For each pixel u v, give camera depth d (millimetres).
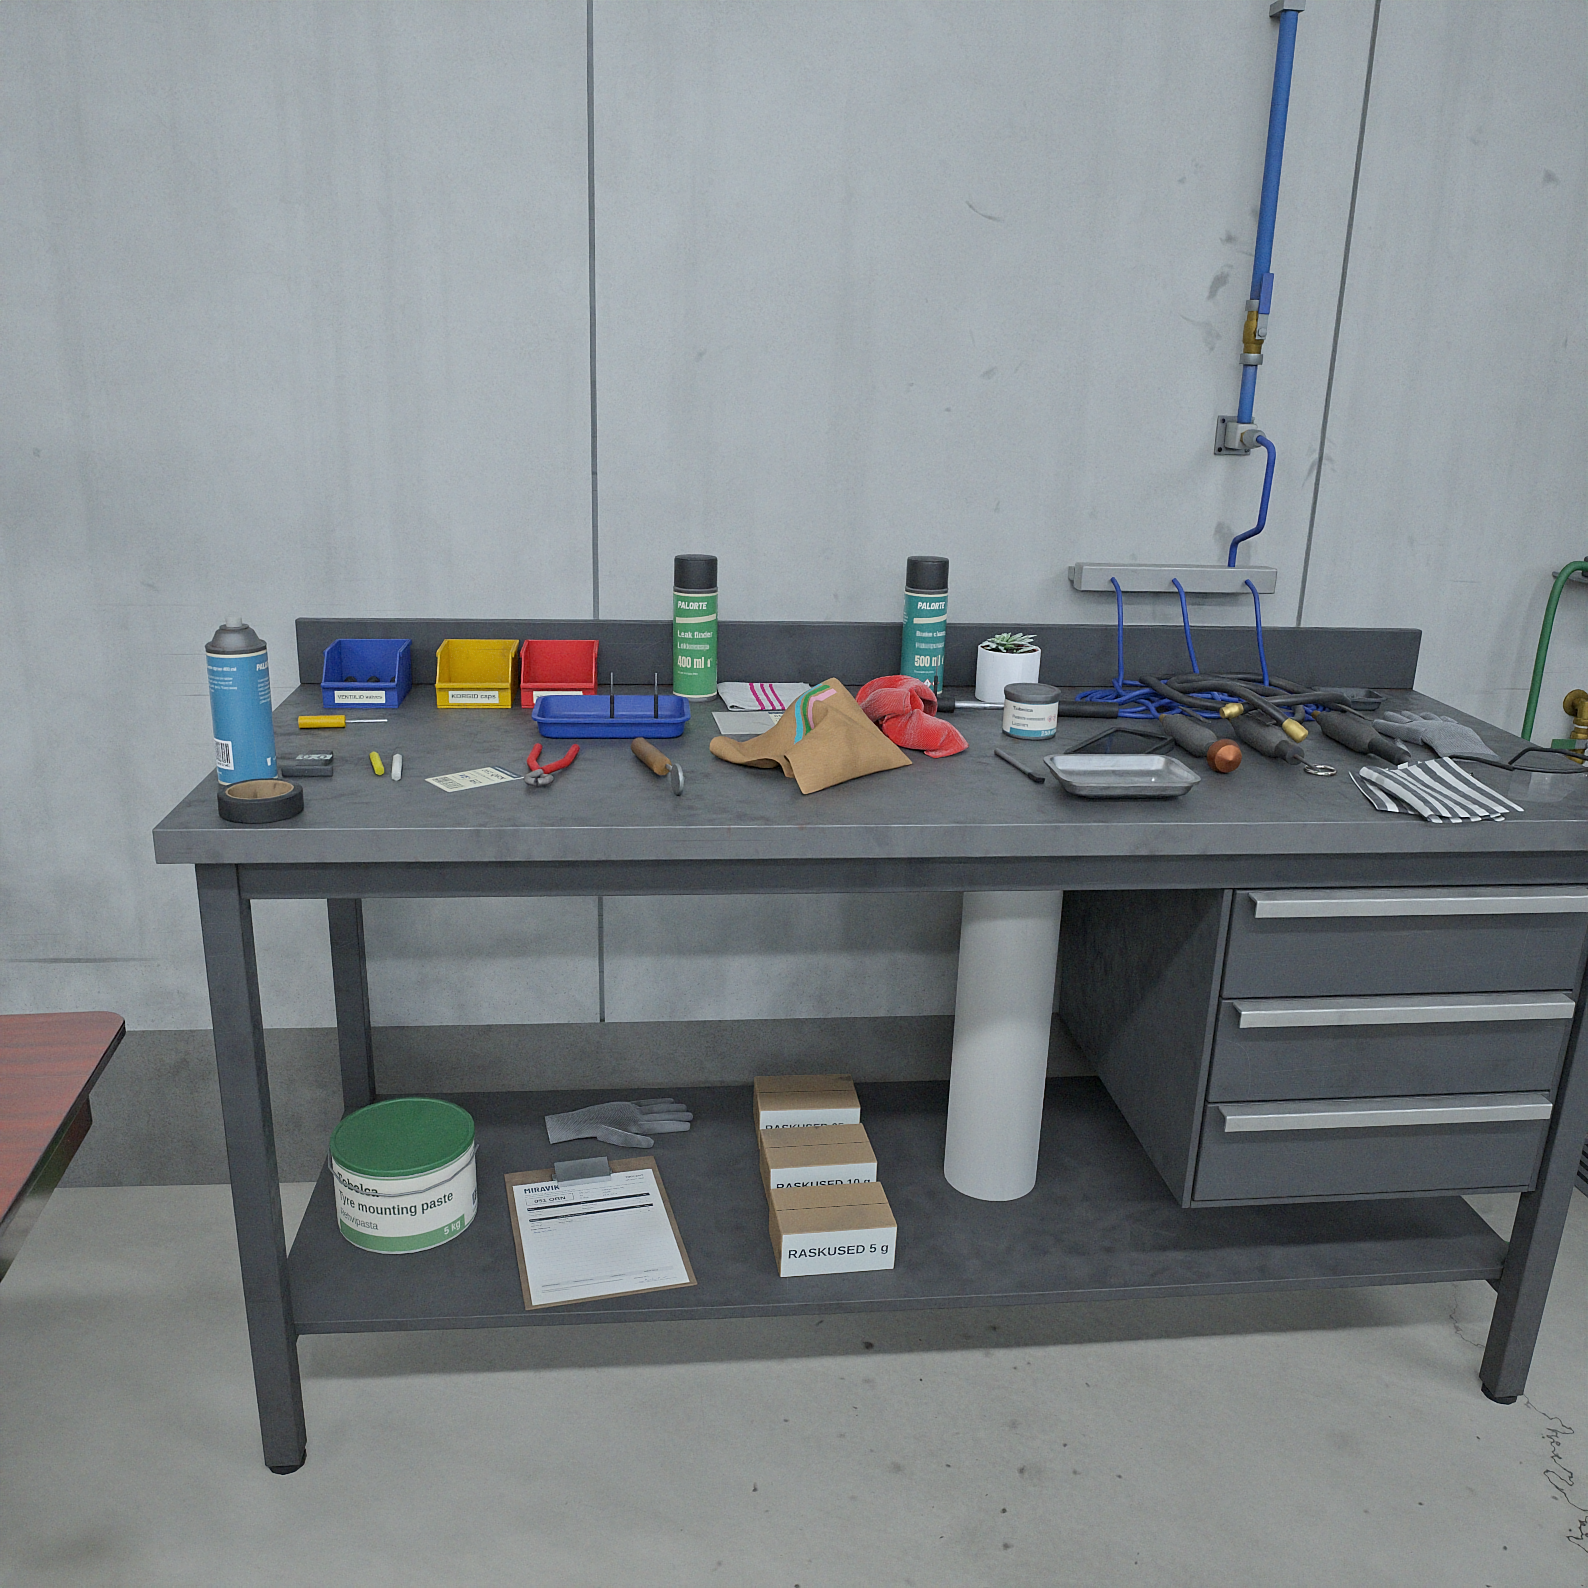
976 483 2167
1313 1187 1821
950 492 2167
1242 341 2111
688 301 2042
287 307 1987
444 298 2006
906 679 1961
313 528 2084
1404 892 1693
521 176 1967
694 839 1536
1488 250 2138
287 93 1903
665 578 2162
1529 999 1750
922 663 2109
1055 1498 1784
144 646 2111
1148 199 2064
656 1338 2060
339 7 1877
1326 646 2267
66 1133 1299
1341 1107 1769
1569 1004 1744
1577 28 2050
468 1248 1930
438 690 1988
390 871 1558
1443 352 2179
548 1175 2104
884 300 2070
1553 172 2111
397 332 2013
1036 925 1946
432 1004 2339
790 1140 2094
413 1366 1985
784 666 2184
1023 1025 1991
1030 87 2000
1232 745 1767
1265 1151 1795
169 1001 2289
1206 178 2063
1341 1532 1738
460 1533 1703
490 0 1894
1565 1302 2187
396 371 2029
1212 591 2187
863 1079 2467
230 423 2027
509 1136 2211
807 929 2368
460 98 1928
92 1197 2349
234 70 1887
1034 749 1875
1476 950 1736
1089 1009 2192
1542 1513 1771
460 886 1572
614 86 1944
